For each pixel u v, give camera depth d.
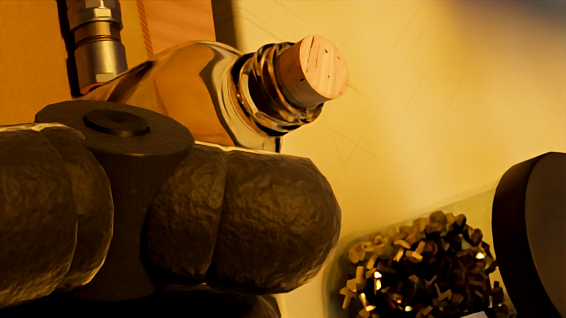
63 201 0.103
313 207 0.116
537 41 0.599
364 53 0.480
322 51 0.259
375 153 0.463
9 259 0.099
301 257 0.116
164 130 0.117
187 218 0.112
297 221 0.115
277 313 0.137
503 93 0.556
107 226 0.107
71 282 0.107
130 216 0.110
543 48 0.602
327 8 0.470
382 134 0.471
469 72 0.538
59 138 0.107
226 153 0.117
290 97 0.257
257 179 0.115
